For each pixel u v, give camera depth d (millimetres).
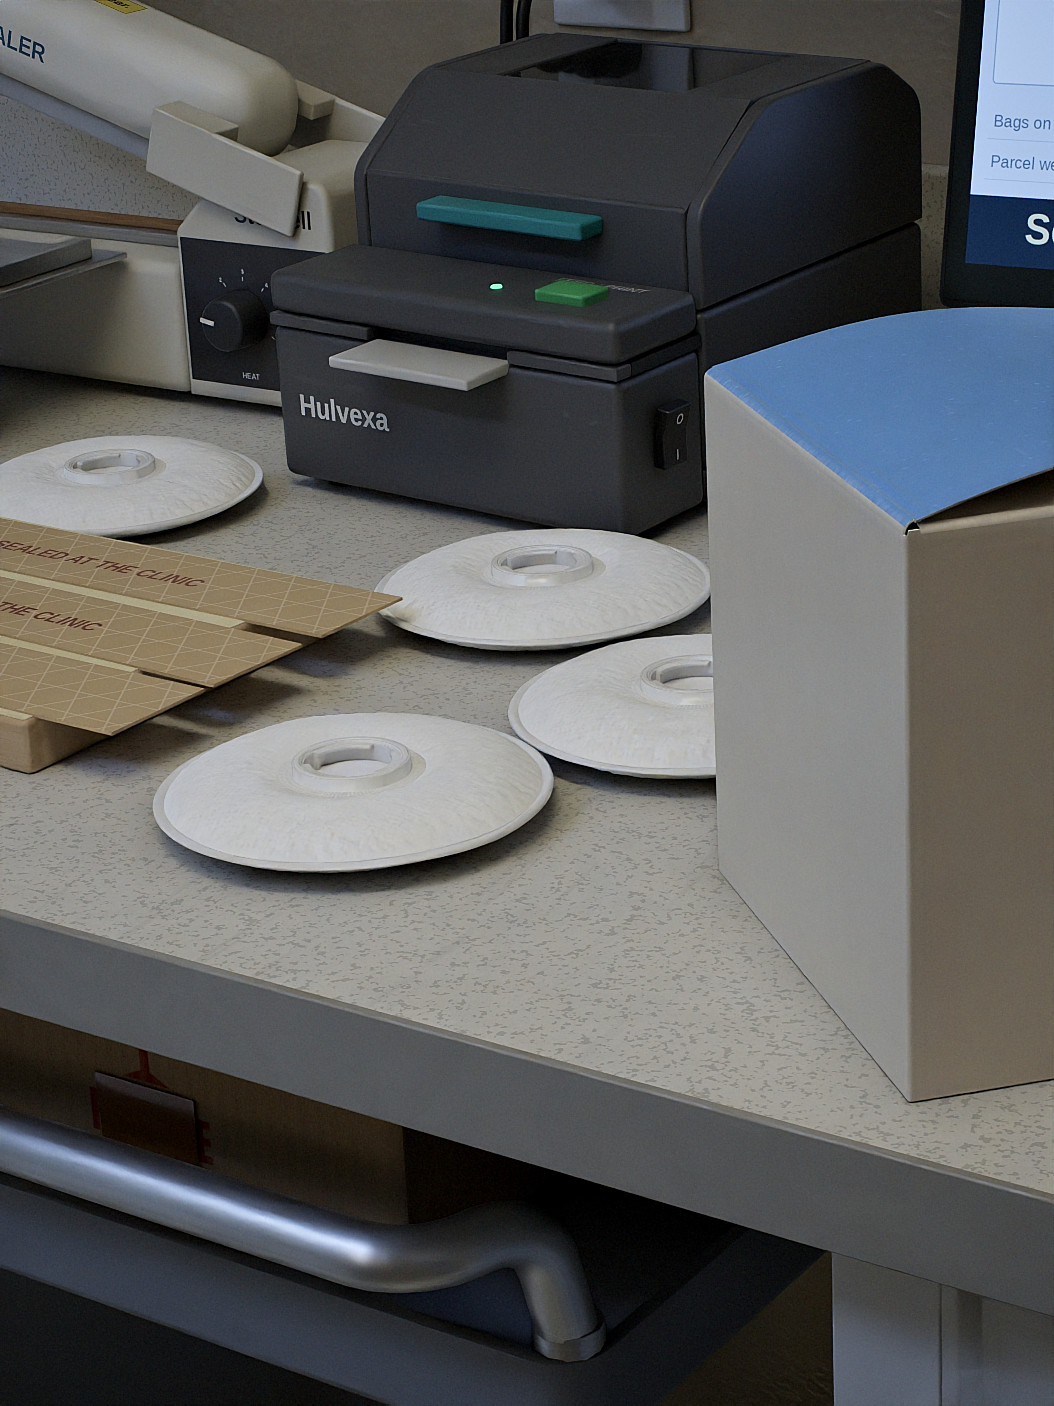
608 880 1007
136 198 1795
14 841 1060
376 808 1020
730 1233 1133
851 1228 849
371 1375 1111
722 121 1330
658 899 992
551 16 1621
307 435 1403
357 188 1417
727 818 991
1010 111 1354
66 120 1586
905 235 1430
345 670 1198
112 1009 989
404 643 1223
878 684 837
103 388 1598
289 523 1373
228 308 1495
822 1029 904
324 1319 1116
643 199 1323
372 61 1695
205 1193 1047
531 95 1392
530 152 1371
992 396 866
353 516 1378
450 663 1200
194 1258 1145
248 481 1394
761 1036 902
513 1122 907
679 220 1310
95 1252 1176
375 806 1021
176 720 1158
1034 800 838
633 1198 1203
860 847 870
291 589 1224
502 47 1471
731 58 1436
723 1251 1124
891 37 1516
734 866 991
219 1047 967
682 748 1067
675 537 1329
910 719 820
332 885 1014
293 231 1478
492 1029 914
